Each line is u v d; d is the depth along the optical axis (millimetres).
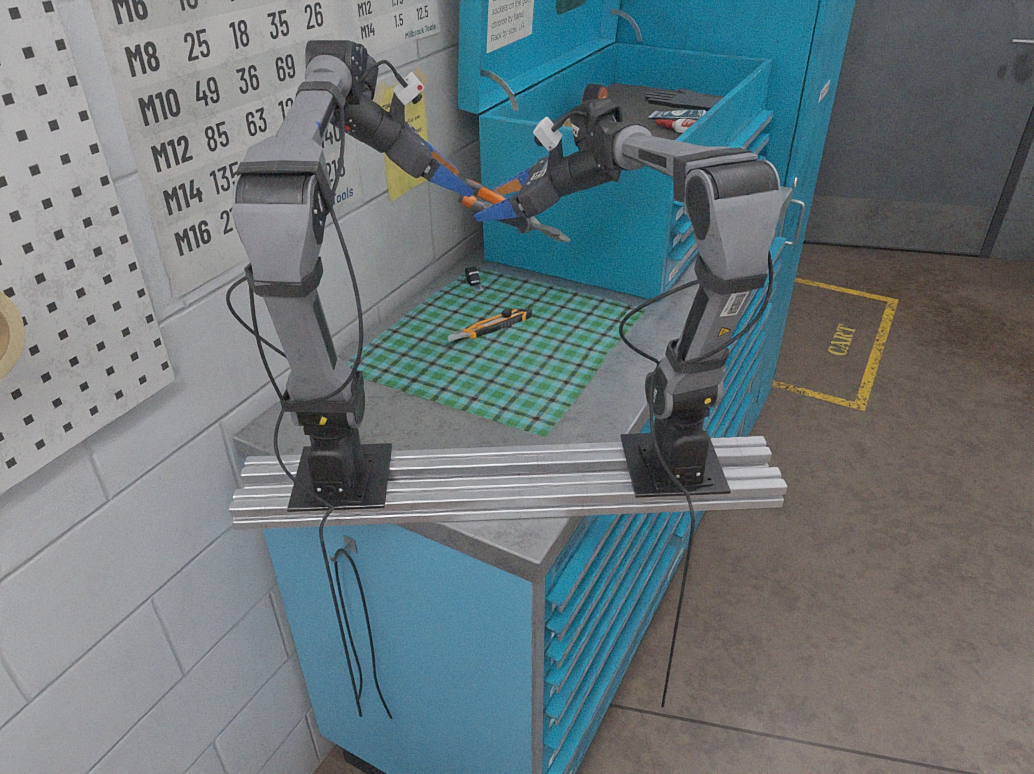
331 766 1815
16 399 907
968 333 3274
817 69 1885
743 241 812
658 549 1671
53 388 944
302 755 1737
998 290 3564
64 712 1118
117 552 1124
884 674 1984
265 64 1119
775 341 2602
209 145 1071
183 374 1142
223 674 1413
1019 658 2014
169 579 1230
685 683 1974
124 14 915
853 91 3535
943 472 2587
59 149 871
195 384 1168
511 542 1035
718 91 1924
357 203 1385
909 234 3840
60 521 1026
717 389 1000
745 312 1861
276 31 1120
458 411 1267
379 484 1063
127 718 1231
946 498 2489
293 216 793
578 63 1838
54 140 864
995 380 3000
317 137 869
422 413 1265
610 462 1106
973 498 2487
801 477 2580
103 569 1110
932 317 3383
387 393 1311
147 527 1161
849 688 1954
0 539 958
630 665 2019
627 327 1465
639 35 1945
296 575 1375
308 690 1620
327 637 1443
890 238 3872
